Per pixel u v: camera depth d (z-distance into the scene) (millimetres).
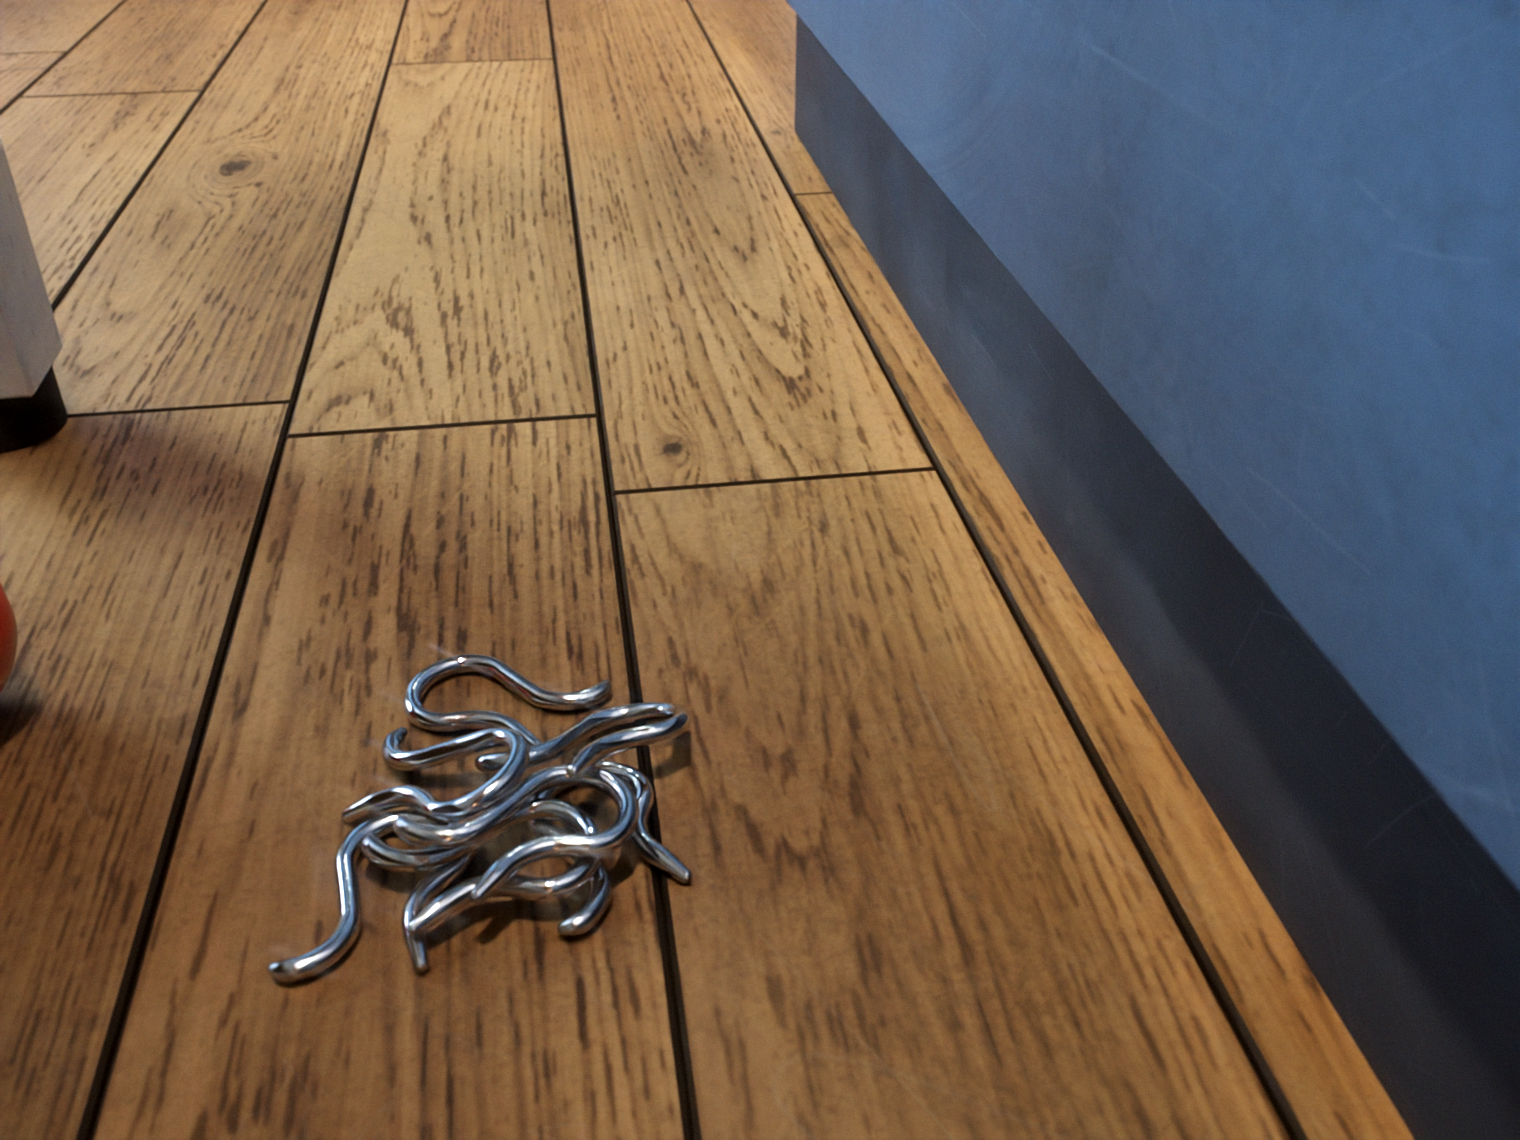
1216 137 242
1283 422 228
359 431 502
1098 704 370
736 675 381
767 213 699
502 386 532
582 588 416
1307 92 212
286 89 897
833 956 298
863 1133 262
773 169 759
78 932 303
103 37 1017
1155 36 263
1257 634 305
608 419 509
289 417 513
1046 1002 288
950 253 517
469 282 620
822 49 717
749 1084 271
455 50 987
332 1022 284
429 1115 266
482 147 791
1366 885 270
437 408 516
